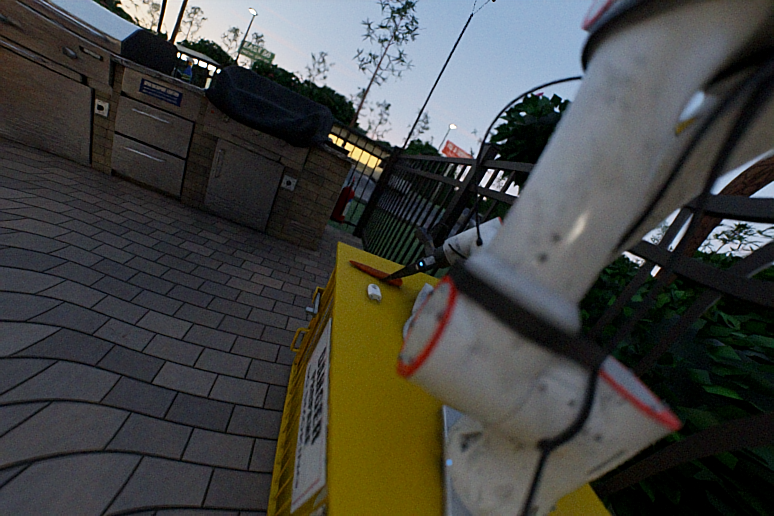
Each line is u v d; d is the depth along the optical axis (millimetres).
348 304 443
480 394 152
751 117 108
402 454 227
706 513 511
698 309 255
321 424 309
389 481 196
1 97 1000
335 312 402
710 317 627
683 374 593
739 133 109
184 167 1433
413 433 257
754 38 107
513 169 766
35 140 1091
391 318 470
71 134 1118
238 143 1441
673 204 190
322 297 719
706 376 513
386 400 286
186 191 1516
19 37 919
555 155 158
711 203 267
